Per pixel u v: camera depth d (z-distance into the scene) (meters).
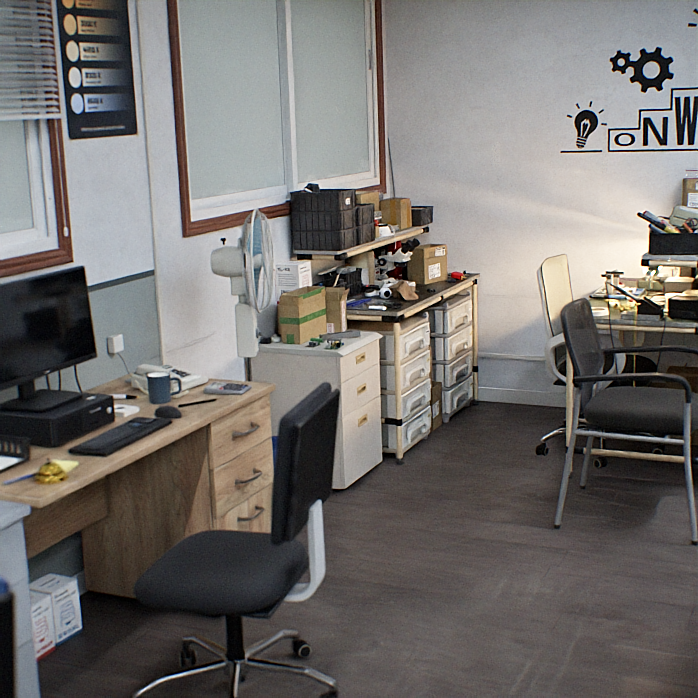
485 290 6.502
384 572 4.266
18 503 2.934
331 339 5.179
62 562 4.071
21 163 3.795
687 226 4.971
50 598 3.711
